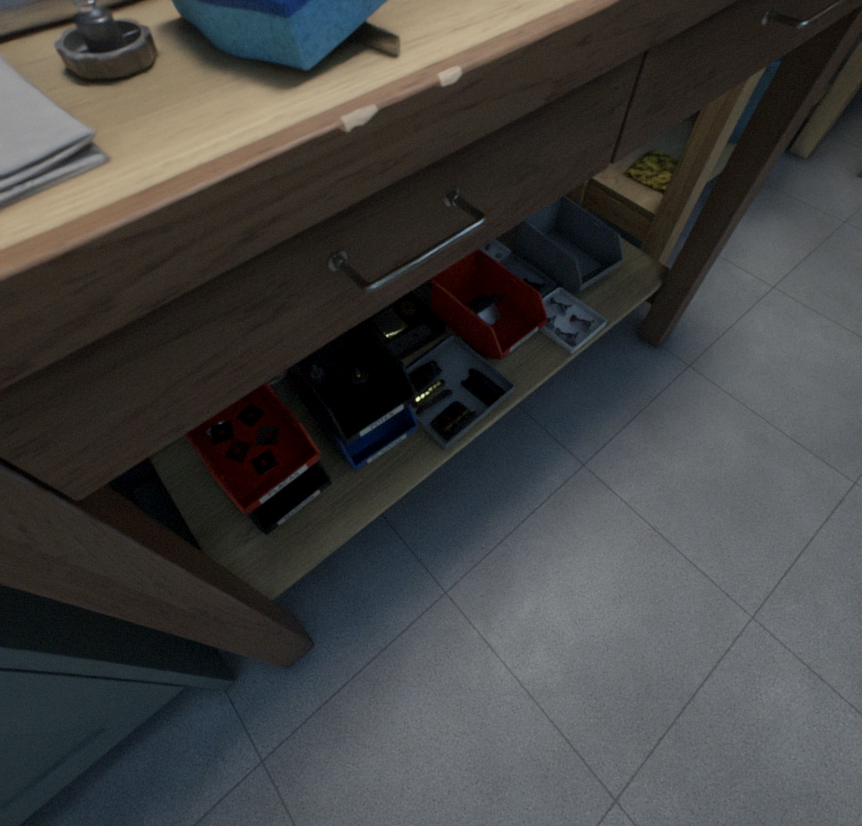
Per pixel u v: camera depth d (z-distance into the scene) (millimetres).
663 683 831
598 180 1289
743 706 812
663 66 409
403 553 958
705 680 833
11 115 190
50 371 227
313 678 845
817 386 1147
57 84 213
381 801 754
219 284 258
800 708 810
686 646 861
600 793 755
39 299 163
